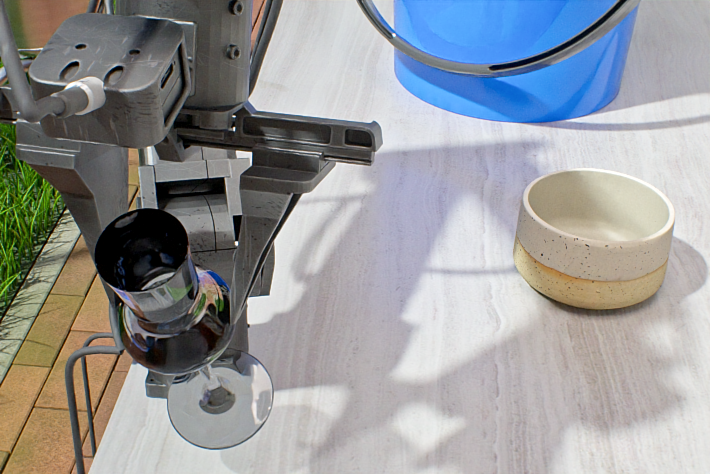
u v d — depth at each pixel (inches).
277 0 23.76
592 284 29.23
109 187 20.14
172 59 16.14
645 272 29.33
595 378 27.81
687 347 28.98
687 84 42.76
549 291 29.87
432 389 27.27
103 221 19.86
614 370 28.10
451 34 38.50
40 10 94.99
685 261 32.39
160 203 23.92
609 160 37.43
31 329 79.88
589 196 32.30
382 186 35.51
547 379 27.72
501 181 36.01
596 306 29.59
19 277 85.05
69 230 90.96
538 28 37.48
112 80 15.47
